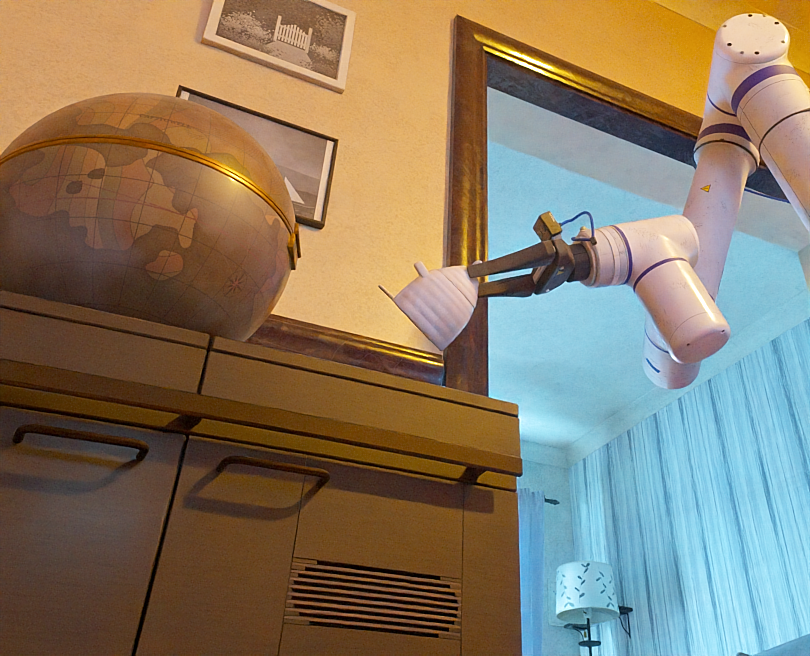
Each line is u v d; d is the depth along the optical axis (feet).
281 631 2.726
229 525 2.817
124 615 2.552
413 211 5.983
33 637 2.428
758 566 14.207
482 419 3.504
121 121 3.557
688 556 15.689
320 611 2.812
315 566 2.879
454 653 2.947
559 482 19.677
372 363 5.100
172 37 5.792
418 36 7.090
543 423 18.762
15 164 3.492
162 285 3.435
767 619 13.768
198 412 2.852
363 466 3.148
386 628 2.885
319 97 6.148
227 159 3.674
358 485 3.099
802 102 4.957
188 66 5.720
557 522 19.075
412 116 6.518
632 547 17.146
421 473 3.258
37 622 2.450
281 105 5.929
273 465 2.876
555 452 19.891
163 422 2.900
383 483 3.150
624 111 7.957
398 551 3.040
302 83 6.143
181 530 2.742
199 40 5.893
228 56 5.941
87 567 2.572
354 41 6.665
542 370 16.822
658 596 16.100
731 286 14.508
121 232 3.361
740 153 5.474
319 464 3.071
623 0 9.127
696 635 15.002
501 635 3.061
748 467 14.992
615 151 8.423
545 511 19.076
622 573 17.199
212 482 2.863
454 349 5.398
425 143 6.424
